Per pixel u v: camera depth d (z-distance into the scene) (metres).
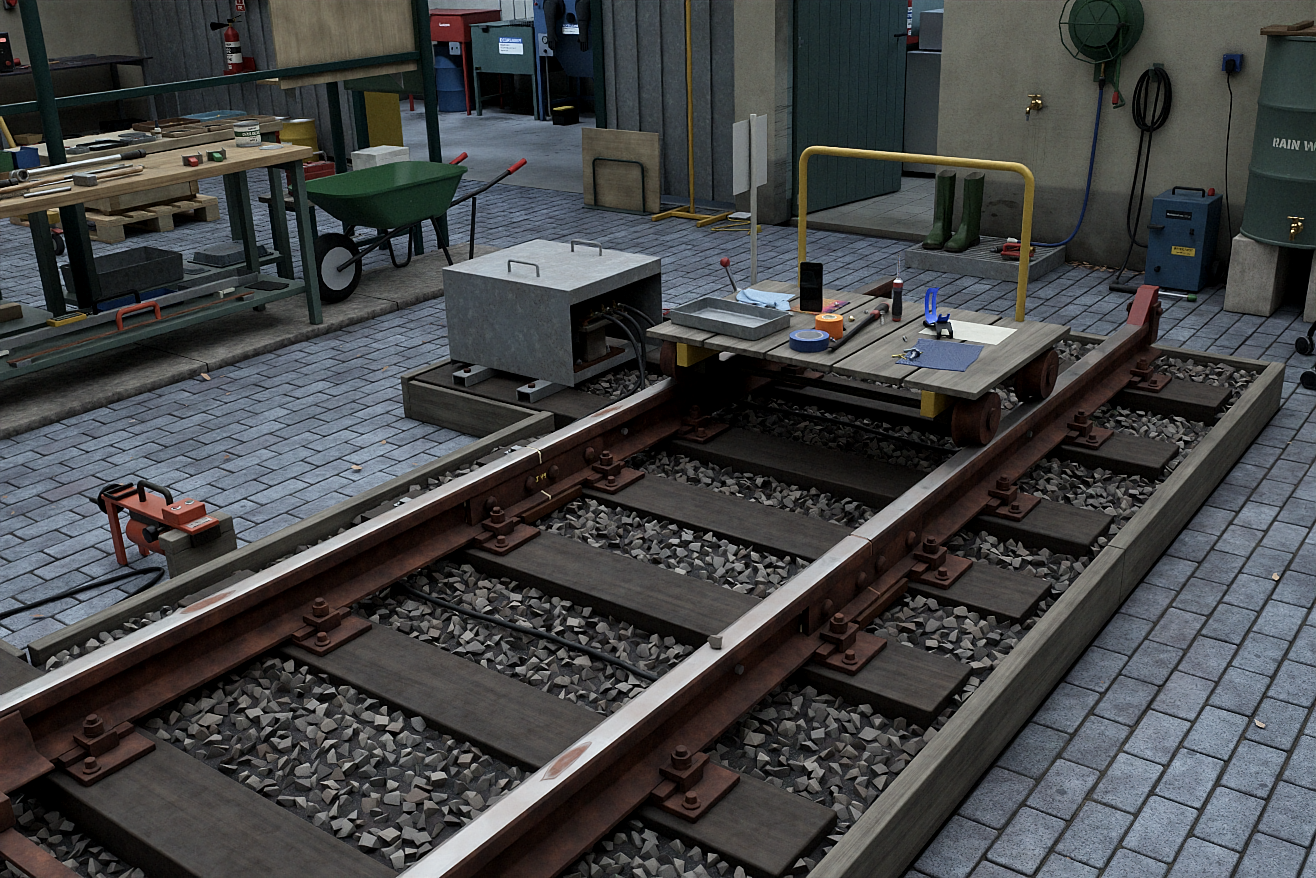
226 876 2.342
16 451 4.767
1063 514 3.638
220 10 10.716
